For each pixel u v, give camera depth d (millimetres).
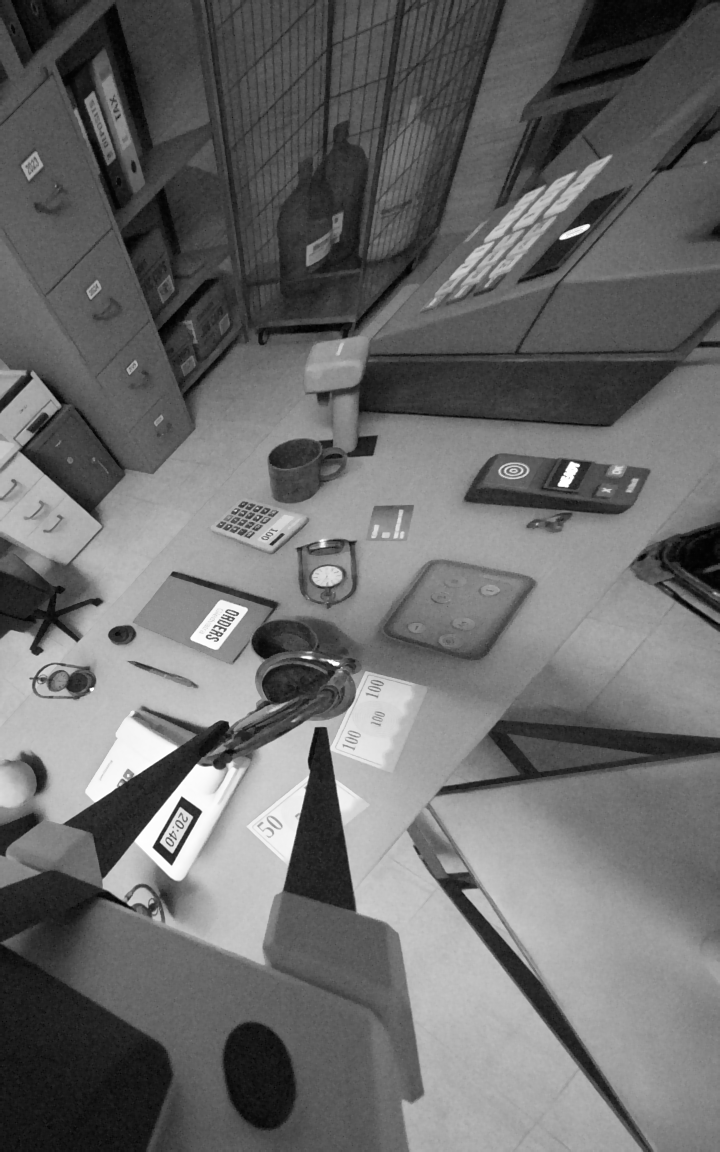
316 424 631
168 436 1926
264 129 1711
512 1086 796
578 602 397
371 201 1300
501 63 1283
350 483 561
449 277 466
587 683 1005
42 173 975
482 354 448
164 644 576
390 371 512
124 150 1262
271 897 399
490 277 417
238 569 577
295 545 555
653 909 345
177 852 390
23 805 560
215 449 1916
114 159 1258
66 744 573
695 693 920
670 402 438
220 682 516
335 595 493
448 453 519
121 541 1916
